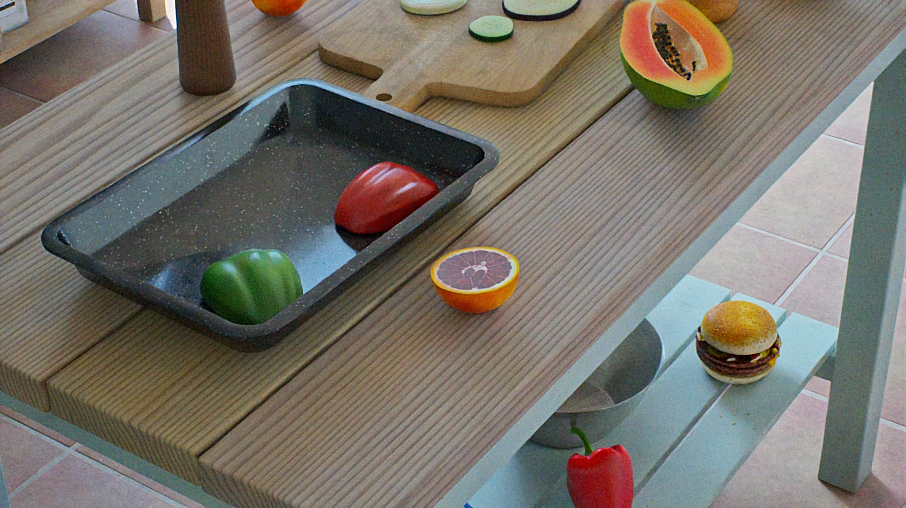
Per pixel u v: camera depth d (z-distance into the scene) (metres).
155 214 1.472
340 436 1.246
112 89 1.674
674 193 1.507
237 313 1.342
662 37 1.668
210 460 1.227
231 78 1.665
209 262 1.425
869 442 2.403
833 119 1.842
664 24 1.676
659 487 2.111
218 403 1.278
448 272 1.356
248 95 1.661
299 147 1.575
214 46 1.634
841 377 2.340
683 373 2.294
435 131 1.514
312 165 1.549
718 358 2.254
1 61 3.334
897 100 2.080
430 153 1.523
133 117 1.629
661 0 1.706
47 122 1.623
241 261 1.375
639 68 1.592
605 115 1.621
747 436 2.187
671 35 1.671
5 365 1.321
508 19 1.726
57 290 1.399
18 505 2.437
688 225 1.476
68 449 2.536
